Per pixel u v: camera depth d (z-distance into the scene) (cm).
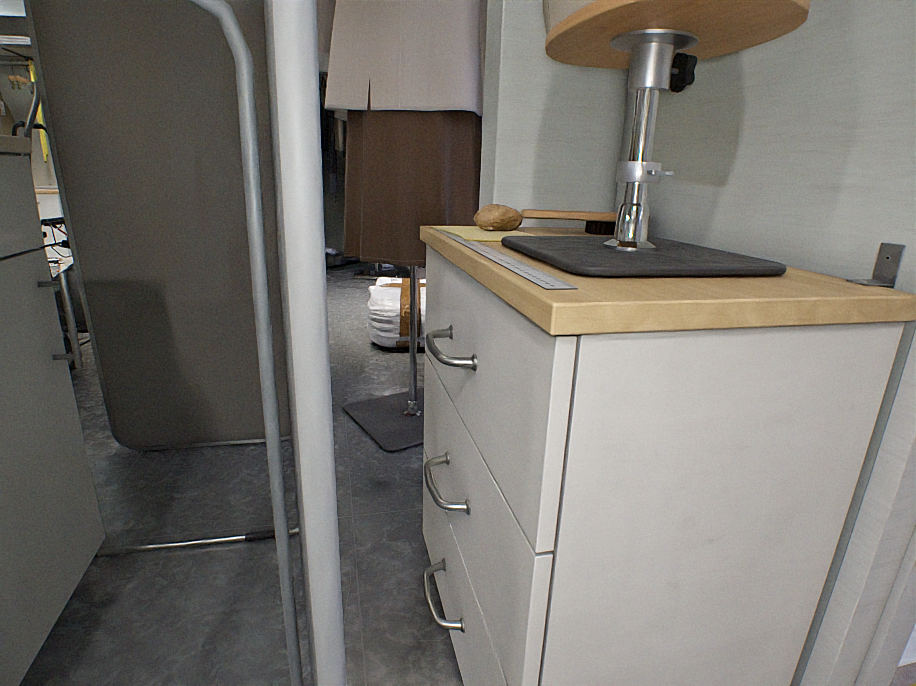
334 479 31.4
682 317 40.2
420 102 138.4
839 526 54.5
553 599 47.3
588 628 49.6
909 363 49.3
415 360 173.9
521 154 94.1
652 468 45.4
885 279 51.1
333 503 31.6
